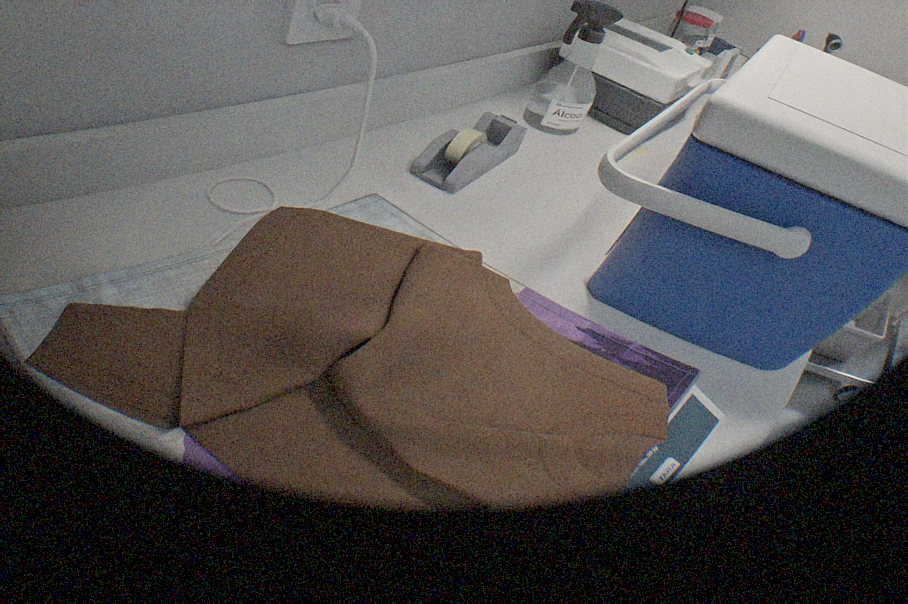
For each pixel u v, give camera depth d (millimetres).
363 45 634
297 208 412
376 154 632
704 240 370
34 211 356
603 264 445
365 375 222
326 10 536
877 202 283
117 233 377
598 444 201
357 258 364
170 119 468
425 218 530
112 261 342
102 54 401
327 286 325
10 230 318
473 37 789
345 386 215
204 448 151
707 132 369
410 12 666
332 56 606
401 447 177
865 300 276
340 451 177
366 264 359
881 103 422
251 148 546
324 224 395
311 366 232
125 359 198
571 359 287
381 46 657
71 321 207
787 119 339
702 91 661
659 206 379
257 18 509
